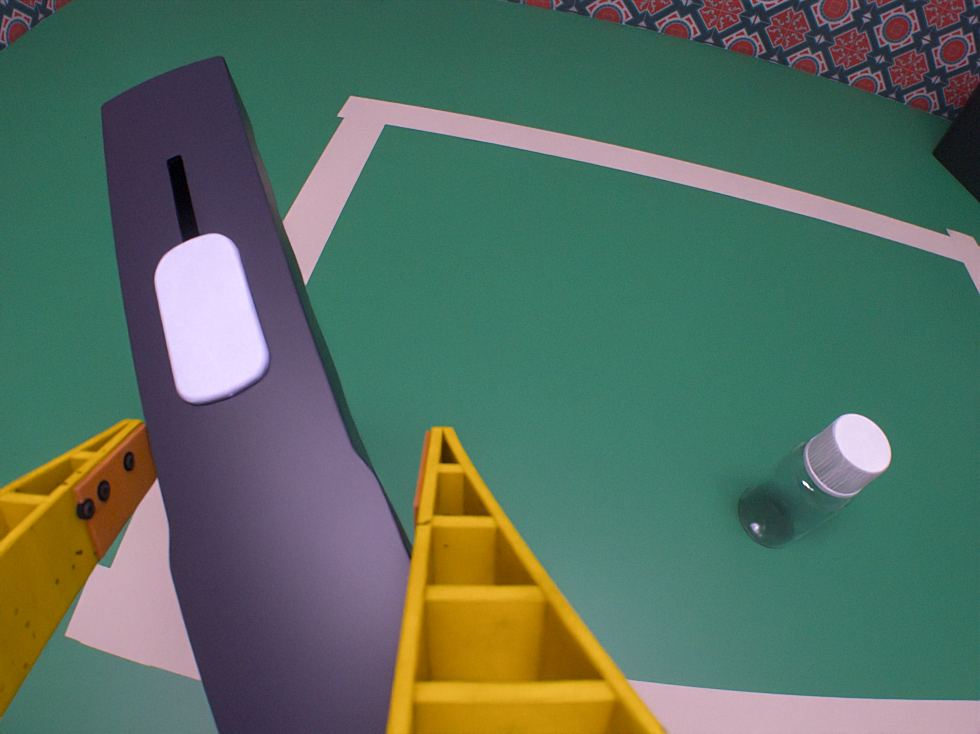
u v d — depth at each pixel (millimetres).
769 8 655
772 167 544
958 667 274
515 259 420
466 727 57
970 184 588
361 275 393
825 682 267
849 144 603
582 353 376
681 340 393
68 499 85
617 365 374
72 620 243
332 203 433
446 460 109
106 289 361
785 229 486
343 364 349
